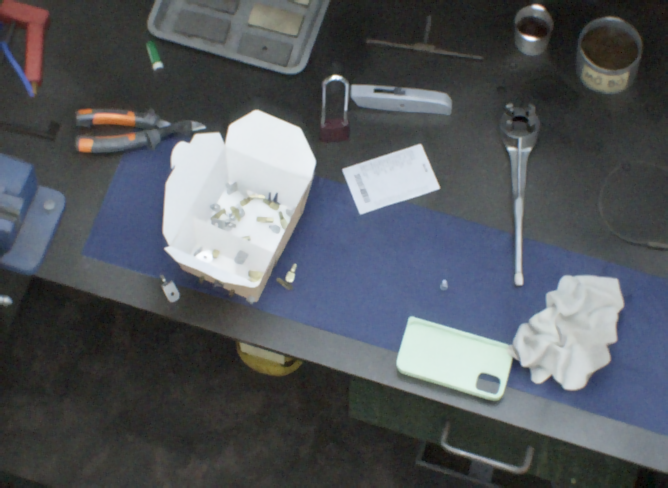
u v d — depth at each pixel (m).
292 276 2.549
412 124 2.690
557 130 2.687
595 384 2.472
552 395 2.463
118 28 2.774
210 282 2.546
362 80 2.730
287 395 3.237
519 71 2.741
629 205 2.621
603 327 2.445
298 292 2.540
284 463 3.169
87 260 2.564
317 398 3.234
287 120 2.691
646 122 2.696
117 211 2.604
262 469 3.163
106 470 3.159
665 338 2.510
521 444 2.519
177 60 2.744
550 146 2.672
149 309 2.524
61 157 2.652
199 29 2.765
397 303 2.533
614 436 2.434
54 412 3.214
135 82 2.723
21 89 2.713
